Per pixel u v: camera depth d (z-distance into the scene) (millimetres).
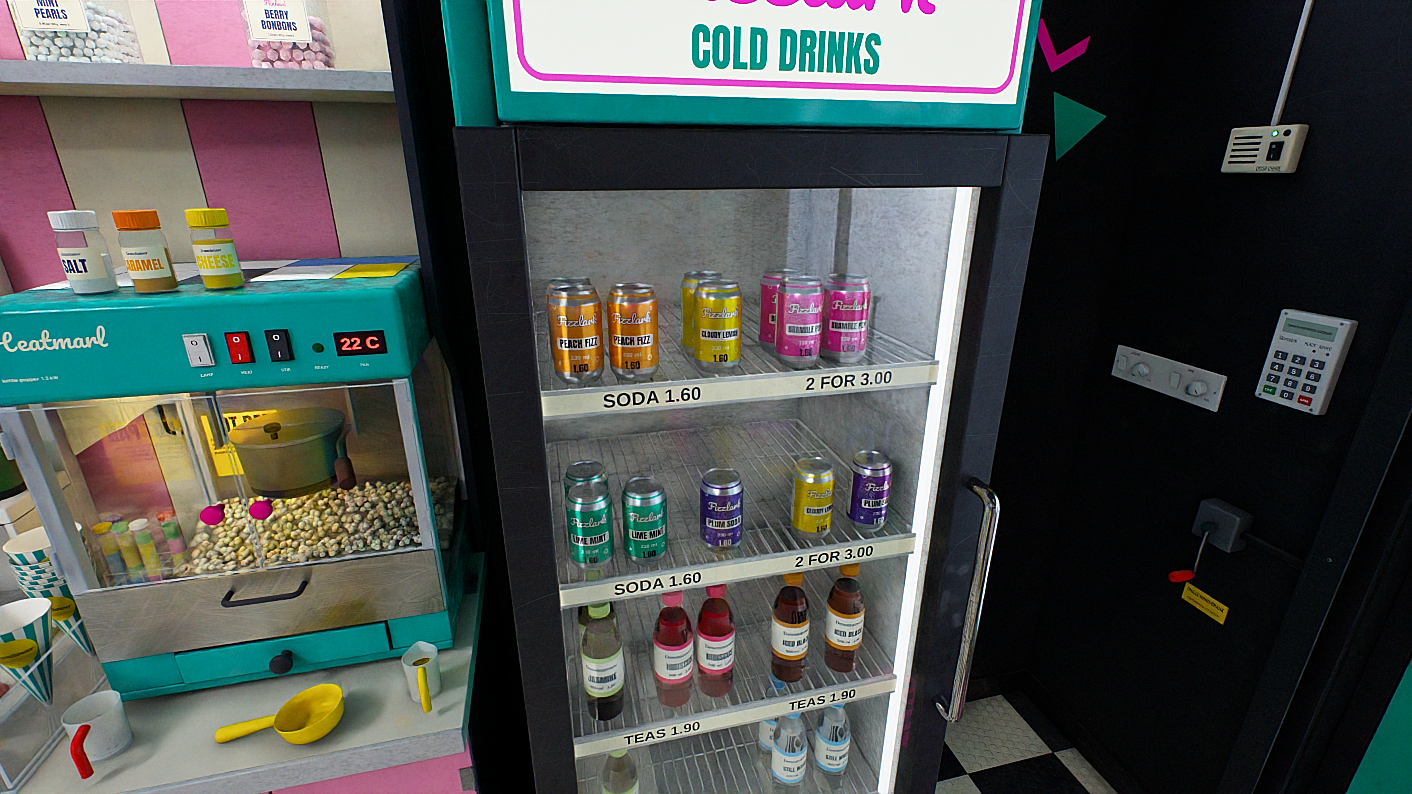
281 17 928
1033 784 1823
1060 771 1863
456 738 933
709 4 613
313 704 959
